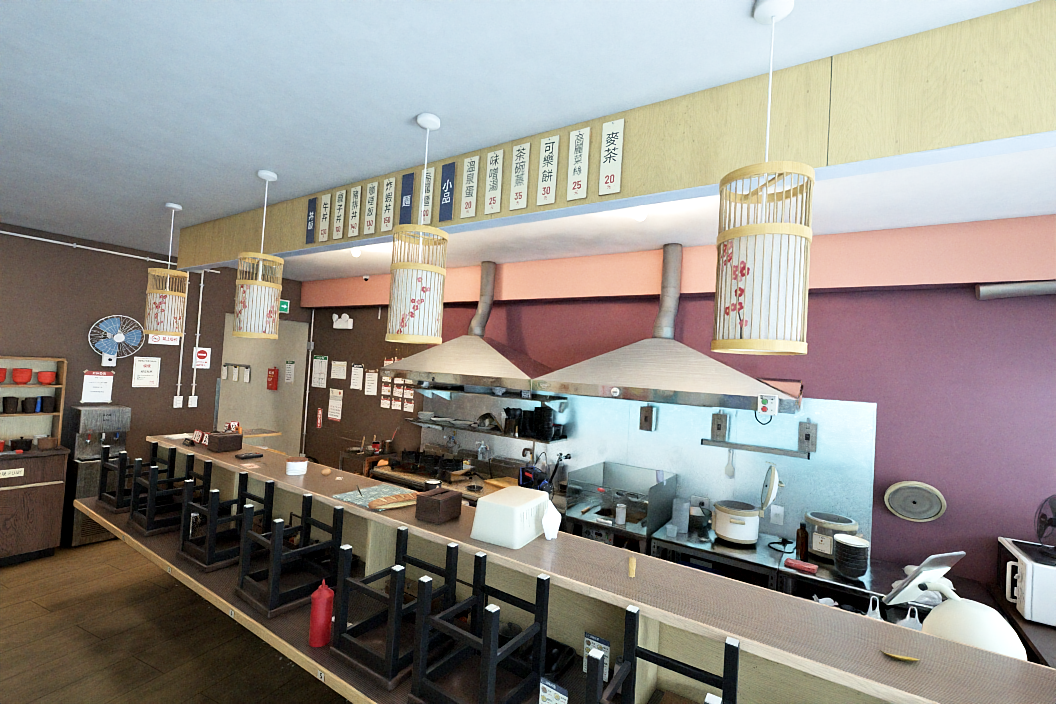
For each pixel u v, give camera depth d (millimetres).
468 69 1524
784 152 1412
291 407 6442
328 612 1810
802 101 1393
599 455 3903
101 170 2617
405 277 1744
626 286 3677
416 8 1274
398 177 2369
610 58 1429
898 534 2817
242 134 2078
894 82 1274
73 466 4213
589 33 1329
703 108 1551
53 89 1799
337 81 1634
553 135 1870
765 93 1450
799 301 1071
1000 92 1156
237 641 2962
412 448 5114
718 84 1523
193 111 1902
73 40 1498
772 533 3180
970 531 2645
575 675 1715
